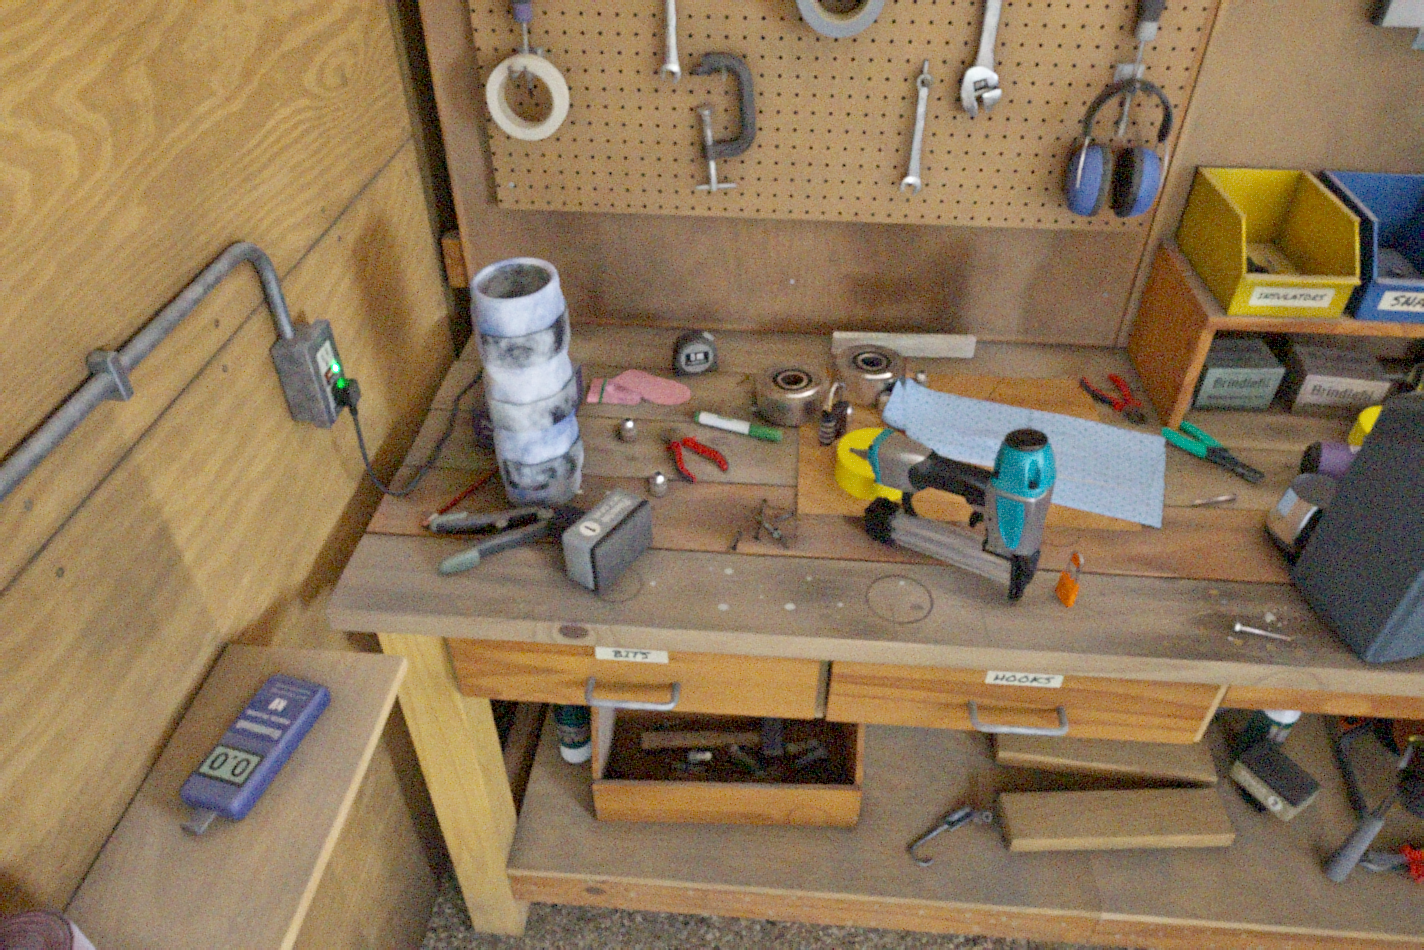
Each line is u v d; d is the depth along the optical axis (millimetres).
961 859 1625
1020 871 1609
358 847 1438
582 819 1678
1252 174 1422
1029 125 1393
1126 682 1170
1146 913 1555
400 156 1462
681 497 1330
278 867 859
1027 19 1305
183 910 828
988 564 1172
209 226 988
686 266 1600
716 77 1383
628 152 1462
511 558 1236
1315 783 1620
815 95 1388
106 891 841
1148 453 1401
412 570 1218
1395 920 1548
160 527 935
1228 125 1394
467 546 1220
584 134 1449
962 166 1438
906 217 1494
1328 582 1133
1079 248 1529
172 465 948
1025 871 1609
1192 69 1350
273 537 1147
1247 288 1297
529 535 1244
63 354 796
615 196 1508
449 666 1279
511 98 1424
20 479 732
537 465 1243
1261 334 1600
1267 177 1424
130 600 891
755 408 1493
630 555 1210
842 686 1214
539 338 1137
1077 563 1141
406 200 1494
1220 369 1451
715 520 1293
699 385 1542
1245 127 1394
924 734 1818
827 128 1417
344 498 1332
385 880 1550
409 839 1648
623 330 1673
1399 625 1060
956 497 1329
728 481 1358
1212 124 1395
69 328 801
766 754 1725
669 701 1211
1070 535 1275
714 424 1448
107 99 832
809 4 1258
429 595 1185
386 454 1467
